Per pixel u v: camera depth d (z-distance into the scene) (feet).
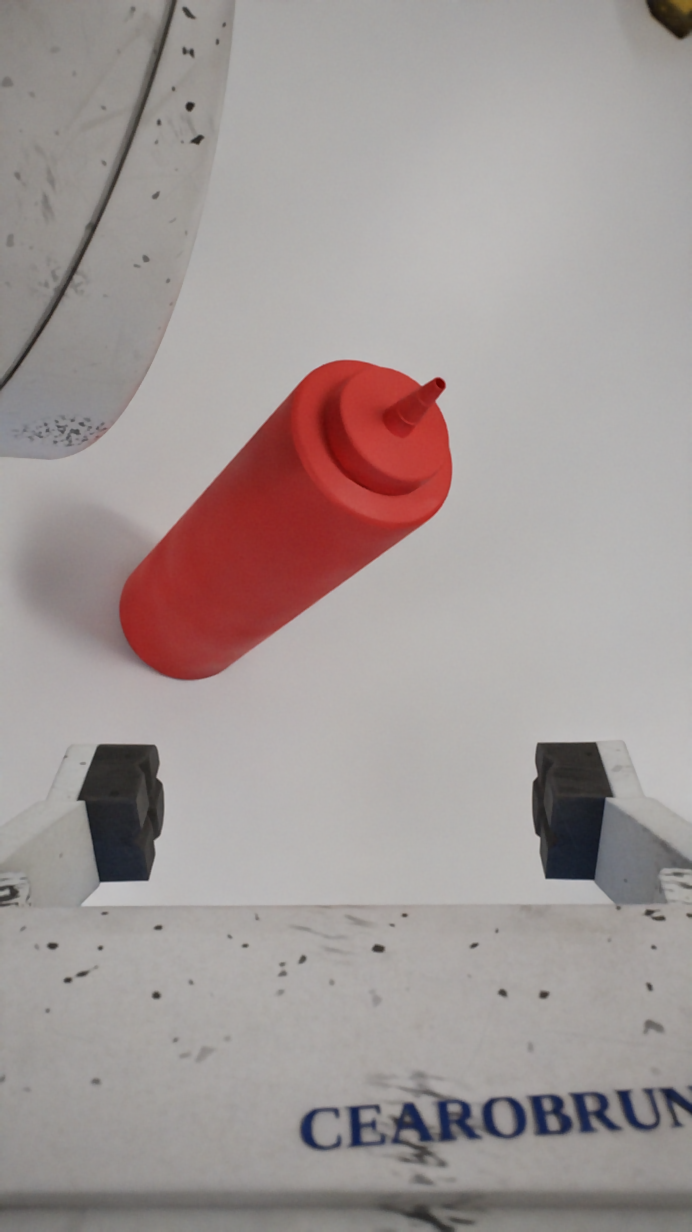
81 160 0.503
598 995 0.387
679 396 2.147
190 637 1.238
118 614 1.352
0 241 0.512
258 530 1.024
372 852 1.424
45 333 0.562
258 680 1.424
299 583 1.070
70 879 0.539
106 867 0.559
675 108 2.537
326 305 1.727
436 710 1.561
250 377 1.594
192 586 1.162
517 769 1.601
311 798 1.405
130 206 0.527
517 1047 0.368
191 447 1.497
